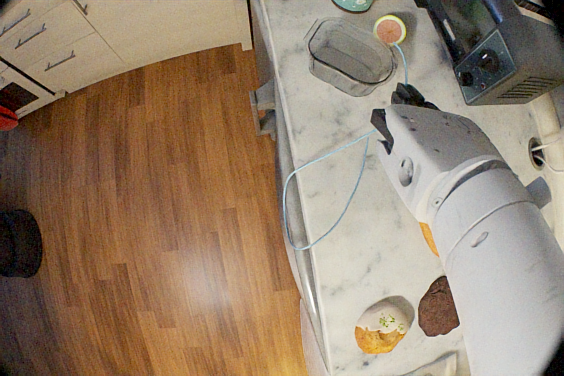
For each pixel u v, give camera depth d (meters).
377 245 0.422
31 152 1.364
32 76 1.013
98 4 0.791
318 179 0.434
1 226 1.035
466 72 0.393
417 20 0.471
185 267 1.297
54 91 1.230
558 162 0.398
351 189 0.432
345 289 0.415
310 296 0.469
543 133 0.433
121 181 1.342
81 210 1.325
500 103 0.424
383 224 0.426
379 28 0.440
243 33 1.265
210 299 1.280
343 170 0.435
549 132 0.412
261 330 1.263
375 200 0.430
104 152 1.360
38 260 1.255
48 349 1.220
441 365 0.385
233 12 1.090
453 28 0.399
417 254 0.420
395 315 0.387
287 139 0.496
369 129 0.443
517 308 0.083
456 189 0.145
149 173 1.346
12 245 1.078
